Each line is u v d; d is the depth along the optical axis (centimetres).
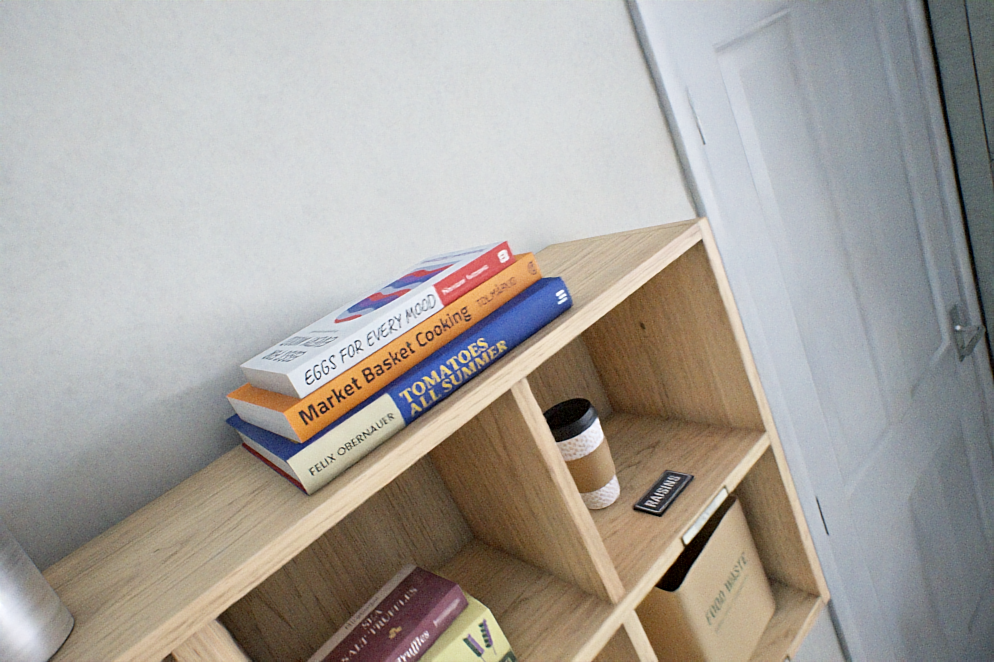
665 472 64.9
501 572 62.3
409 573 53.5
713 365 65.1
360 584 61.9
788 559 72.7
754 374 63.0
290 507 38.2
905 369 141.6
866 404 128.9
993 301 158.7
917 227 144.4
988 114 139.5
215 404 54.3
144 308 51.0
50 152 47.2
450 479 65.1
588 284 54.0
